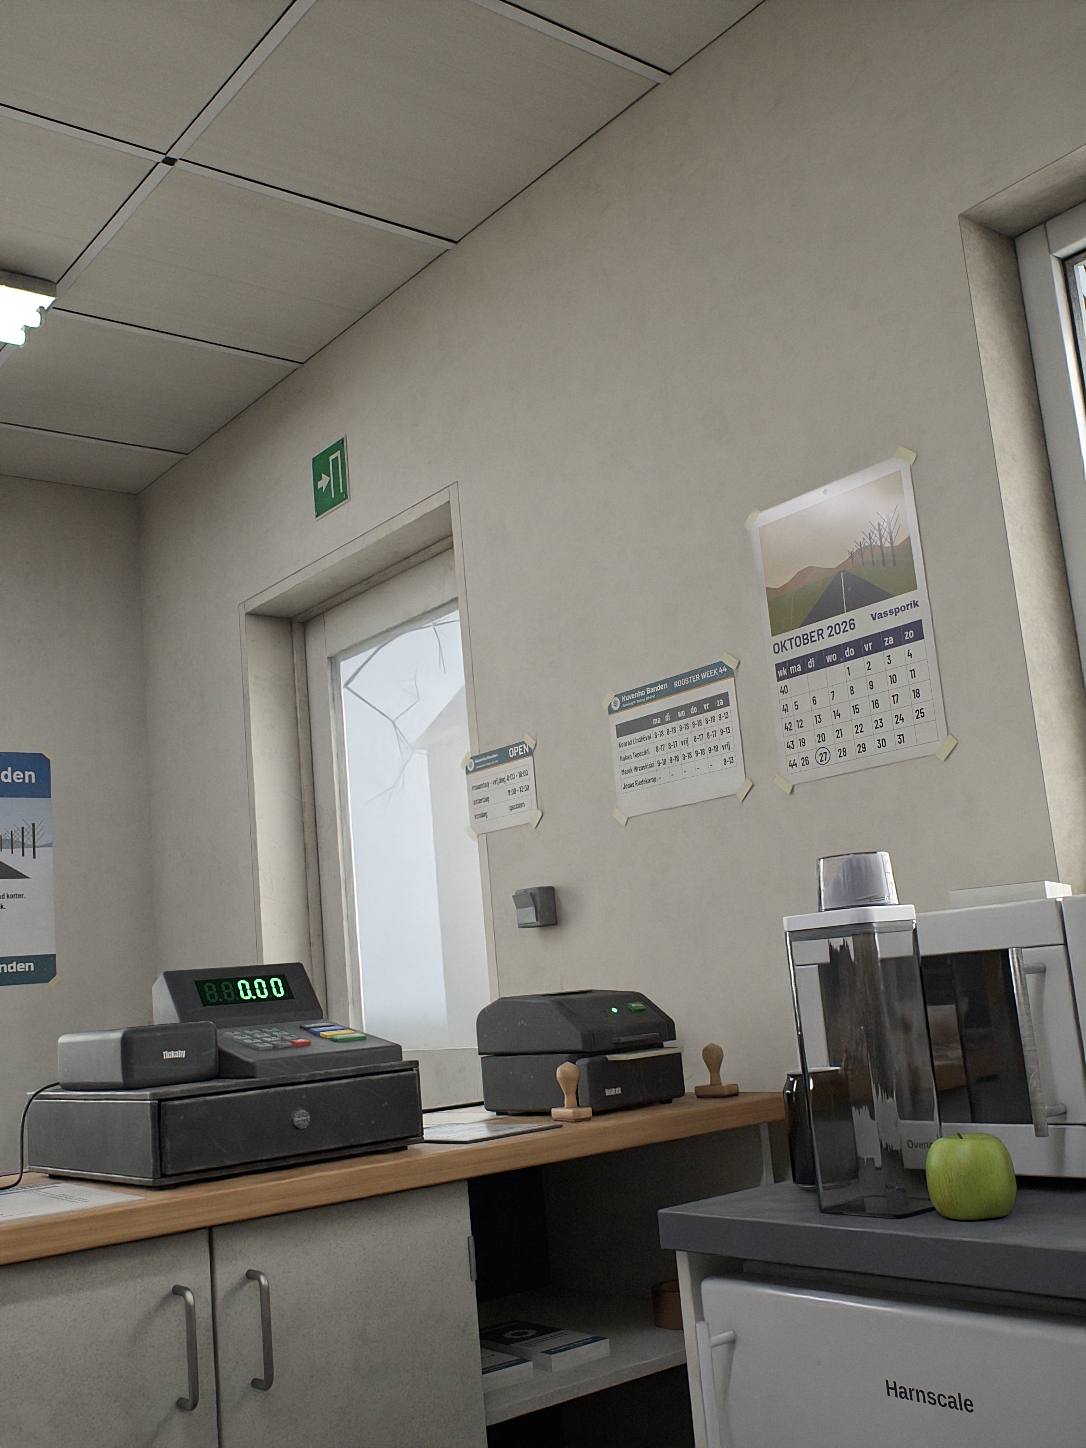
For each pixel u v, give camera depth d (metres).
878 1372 1.249
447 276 2.910
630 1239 2.287
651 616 2.394
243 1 2.145
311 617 3.592
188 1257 1.515
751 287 2.245
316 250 2.868
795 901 2.124
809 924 1.364
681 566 2.342
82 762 3.851
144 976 3.843
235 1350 1.526
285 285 2.995
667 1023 2.102
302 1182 1.578
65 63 2.246
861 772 2.038
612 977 2.433
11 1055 3.593
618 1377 1.860
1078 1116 1.322
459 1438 1.669
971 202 1.933
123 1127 1.616
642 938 2.379
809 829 2.108
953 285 1.950
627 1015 2.075
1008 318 1.979
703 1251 1.397
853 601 2.060
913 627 1.977
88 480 3.960
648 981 2.363
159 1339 1.480
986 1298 1.241
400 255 2.917
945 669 1.935
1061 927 1.346
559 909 2.550
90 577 3.966
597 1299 2.288
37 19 2.143
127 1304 1.467
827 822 2.083
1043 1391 1.125
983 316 1.939
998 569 1.877
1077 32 1.819
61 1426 1.405
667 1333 2.029
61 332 3.109
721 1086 2.092
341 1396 1.590
